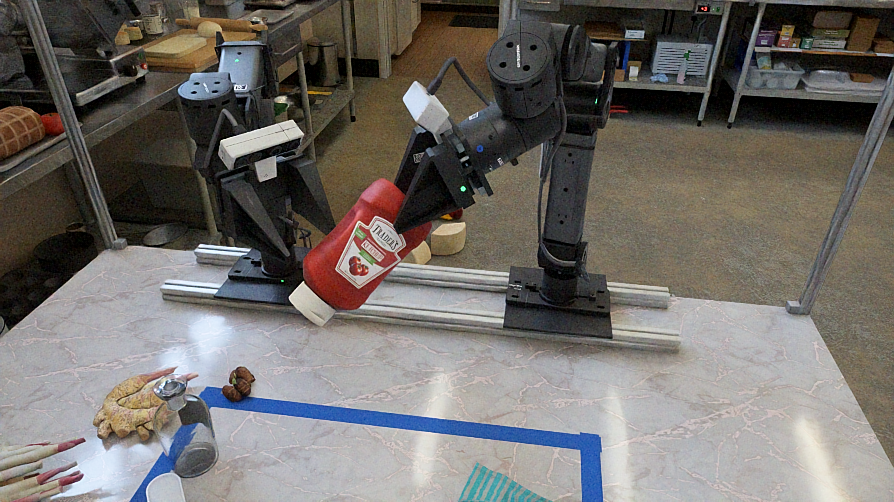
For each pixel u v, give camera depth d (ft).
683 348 3.511
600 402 3.150
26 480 2.520
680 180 11.855
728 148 13.232
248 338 3.534
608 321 3.522
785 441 2.952
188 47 7.985
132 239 8.403
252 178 2.242
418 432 2.969
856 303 8.577
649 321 3.715
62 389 3.177
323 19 16.591
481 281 3.917
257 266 3.915
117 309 3.745
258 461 2.813
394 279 4.010
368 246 2.098
